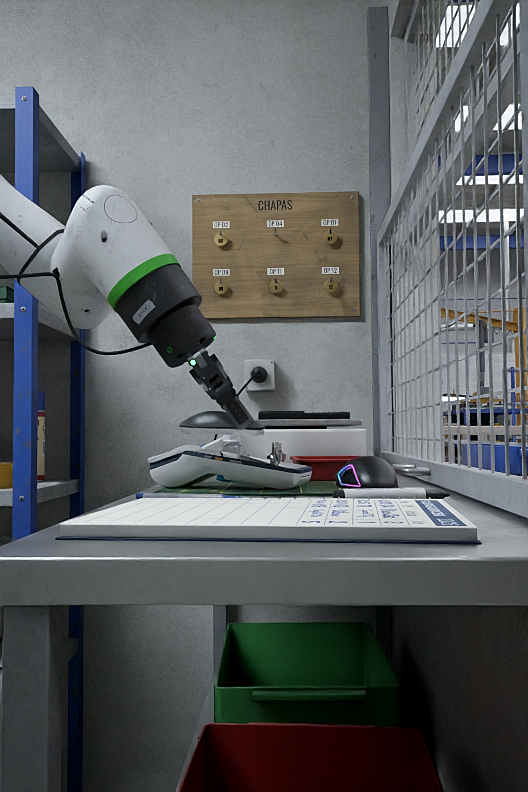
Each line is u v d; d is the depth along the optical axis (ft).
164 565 1.490
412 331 5.225
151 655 5.676
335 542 1.666
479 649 2.946
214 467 3.142
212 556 1.495
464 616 3.196
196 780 3.099
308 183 5.807
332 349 5.735
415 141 5.088
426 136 3.372
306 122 5.831
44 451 5.373
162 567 1.490
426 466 3.444
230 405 2.895
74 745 5.627
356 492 2.531
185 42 5.903
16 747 1.500
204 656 5.659
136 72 5.907
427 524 1.688
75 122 5.908
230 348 5.768
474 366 58.263
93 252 2.973
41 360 5.824
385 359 5.191
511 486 2.119
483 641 2.883
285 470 3.049
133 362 5.793
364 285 5.749
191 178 5.847
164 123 5.878
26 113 4.671
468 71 2.714
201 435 5.743
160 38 5.913
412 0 4.907
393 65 5.325
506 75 2.288
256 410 5.736
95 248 2.965
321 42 5.858
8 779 1.498
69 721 5.638
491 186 55.096
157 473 3.214
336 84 5.837
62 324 5.290
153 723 5.650
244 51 5.880
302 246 5.738
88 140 5.896
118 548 1.608
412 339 5.223
